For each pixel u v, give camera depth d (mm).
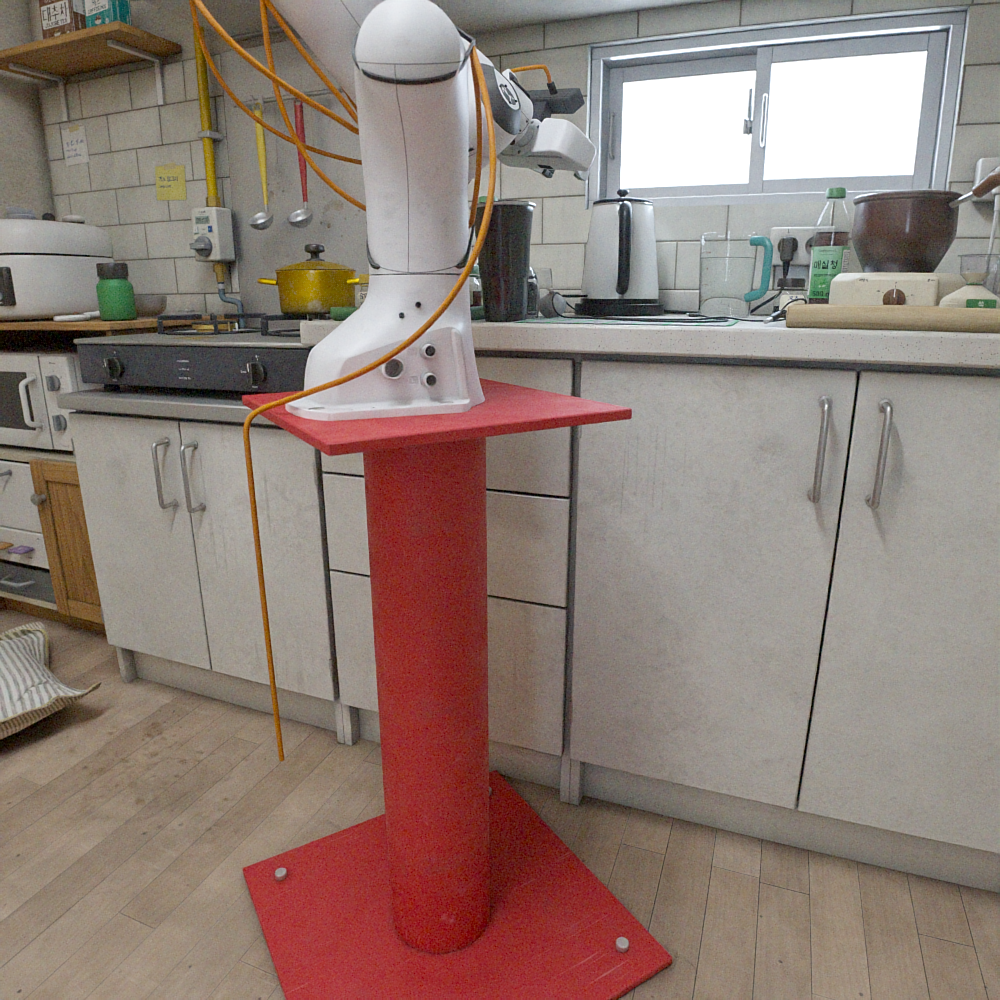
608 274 1337
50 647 1813
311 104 670
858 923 1001
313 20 672
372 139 672
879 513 925
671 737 1126
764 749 1072
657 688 1113
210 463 1340
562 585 1128
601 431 1038
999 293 1272
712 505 1005
